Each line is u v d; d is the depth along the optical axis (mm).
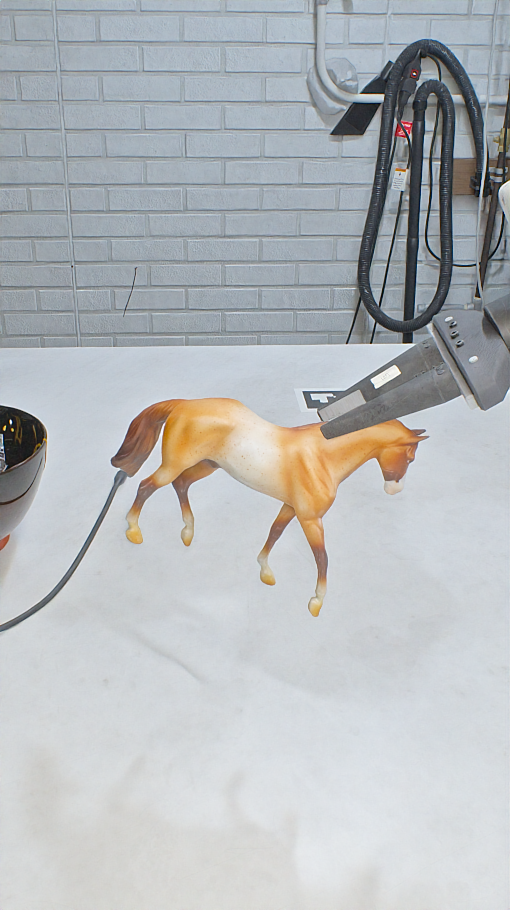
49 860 585
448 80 2524
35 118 2507
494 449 1150
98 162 2571
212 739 685
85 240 2670
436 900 561
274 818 618
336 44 2470
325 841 601
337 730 695
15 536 947
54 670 755
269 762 664
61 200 2611
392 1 2426
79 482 1058
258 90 2507
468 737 689
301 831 608
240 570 894
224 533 957
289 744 681
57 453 1127
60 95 2487
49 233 2651
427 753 674
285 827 611
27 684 739
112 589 862
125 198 2619
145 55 2451
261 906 556
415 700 726
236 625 813
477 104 2486
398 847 597
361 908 556
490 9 2448
